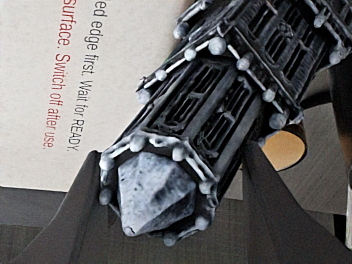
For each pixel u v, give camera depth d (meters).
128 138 0.143
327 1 0.201
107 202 0.151
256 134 0.170
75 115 0.430
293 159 0.472
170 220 0.141
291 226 0.128
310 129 0.539
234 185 0.614
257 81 0.164
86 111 0.426
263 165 0.147
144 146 0.142
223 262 0.739
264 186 0.140
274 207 0.133
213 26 0.180
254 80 0.164
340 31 0.196
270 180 0.141
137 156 0.144
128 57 0.384
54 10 0.358
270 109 0.170
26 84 0.408
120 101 0.416
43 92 0.413
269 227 0.129
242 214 0.768
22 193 0.508
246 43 0.166
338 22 0.196
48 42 0.378
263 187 0.140
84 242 0.135
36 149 0.462
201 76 0.165
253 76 0.163
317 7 0.195
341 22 0.196
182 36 0.208
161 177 0.139
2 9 0.360
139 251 0.739
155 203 0.138
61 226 0.137
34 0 0.353
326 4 0.195
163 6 0.352
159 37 0.370
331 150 0.557
